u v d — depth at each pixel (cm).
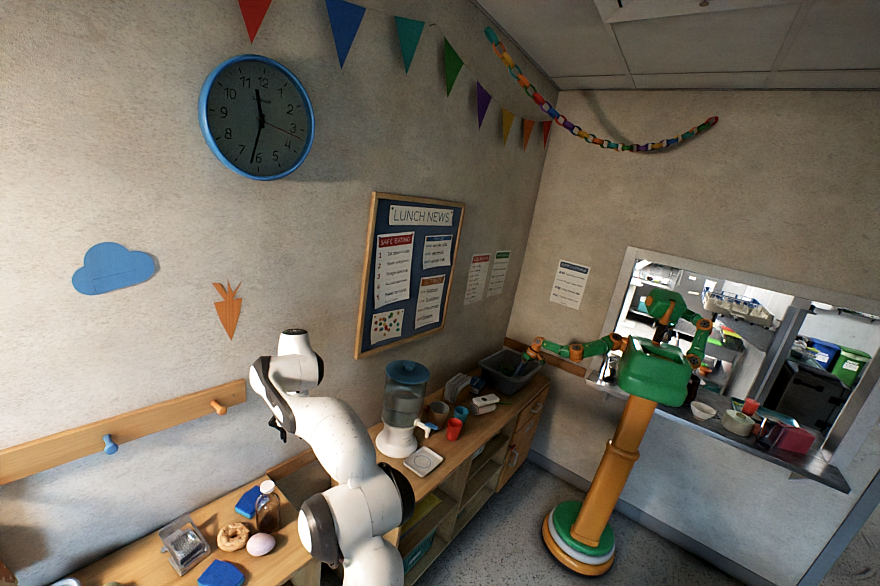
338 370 136.7
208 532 96.5
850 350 499.2
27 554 71.6
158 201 74.4
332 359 132.4
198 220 82.3
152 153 70.7
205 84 72.1
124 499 85.8
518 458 233.0
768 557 172.2
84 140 61.5
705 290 338.9
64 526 76.2
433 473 140.2
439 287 172.0
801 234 151.8
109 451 72.8
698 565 188.7
